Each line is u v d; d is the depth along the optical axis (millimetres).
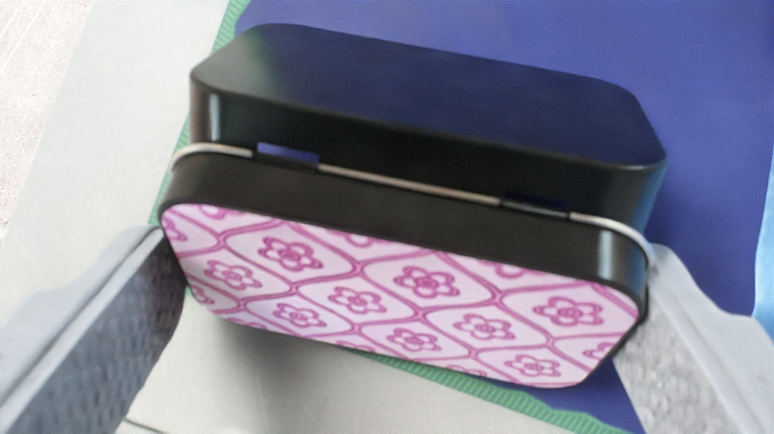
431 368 175
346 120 123
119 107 186
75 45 188
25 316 113
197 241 137
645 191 123
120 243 139
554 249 120
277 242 130
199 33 186
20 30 954
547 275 120
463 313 140
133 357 131
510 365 158
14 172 939
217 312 168
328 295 146
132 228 147
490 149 121
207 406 178
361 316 152
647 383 127
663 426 117
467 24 181
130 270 130
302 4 184
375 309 147
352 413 176
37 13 955
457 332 149
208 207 124
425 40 181
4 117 946
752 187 174
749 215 173
